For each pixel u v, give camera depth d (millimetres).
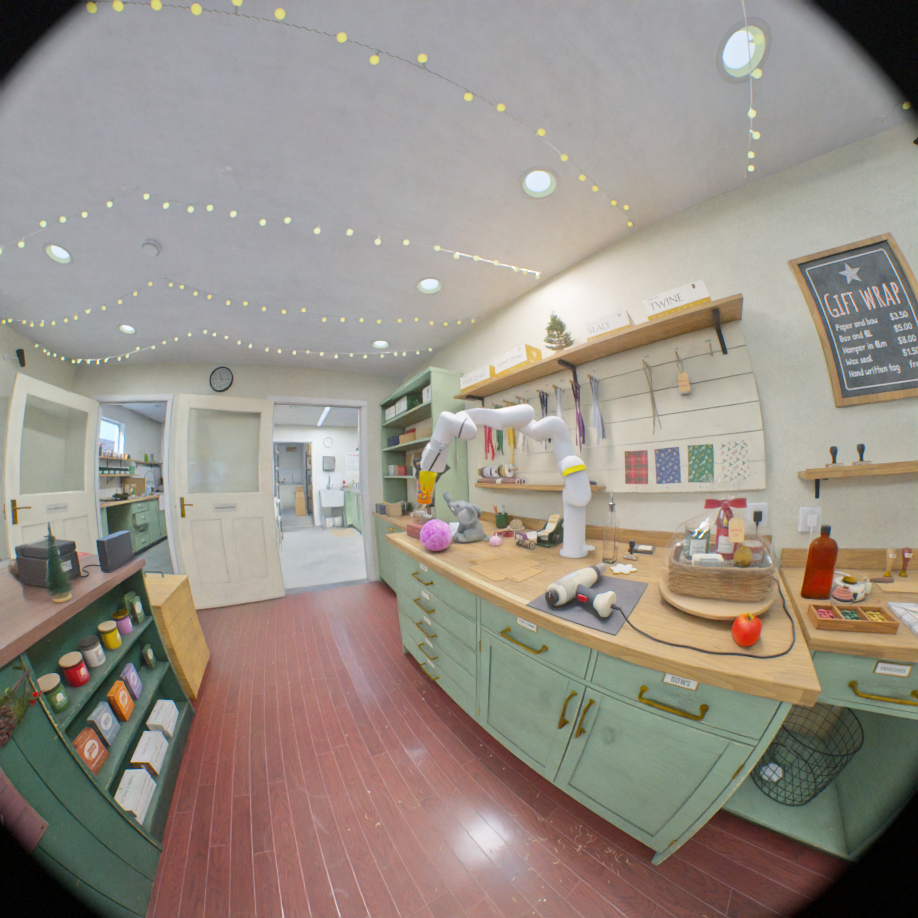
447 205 835
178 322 1154
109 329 800
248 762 402
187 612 878
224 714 596
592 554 940
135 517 2018
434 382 1939
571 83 233
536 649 600
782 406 424
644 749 255
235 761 378
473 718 813
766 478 486
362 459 2806
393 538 1440
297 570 2856
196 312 1145
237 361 2036
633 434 981
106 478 1790
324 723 766
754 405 516
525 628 645
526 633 639
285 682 994
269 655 1200
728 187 336
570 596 578
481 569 928
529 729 562
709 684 197
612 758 305
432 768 579
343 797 386
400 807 380
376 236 991
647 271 826
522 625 653
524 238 1025
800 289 268
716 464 661
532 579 797
